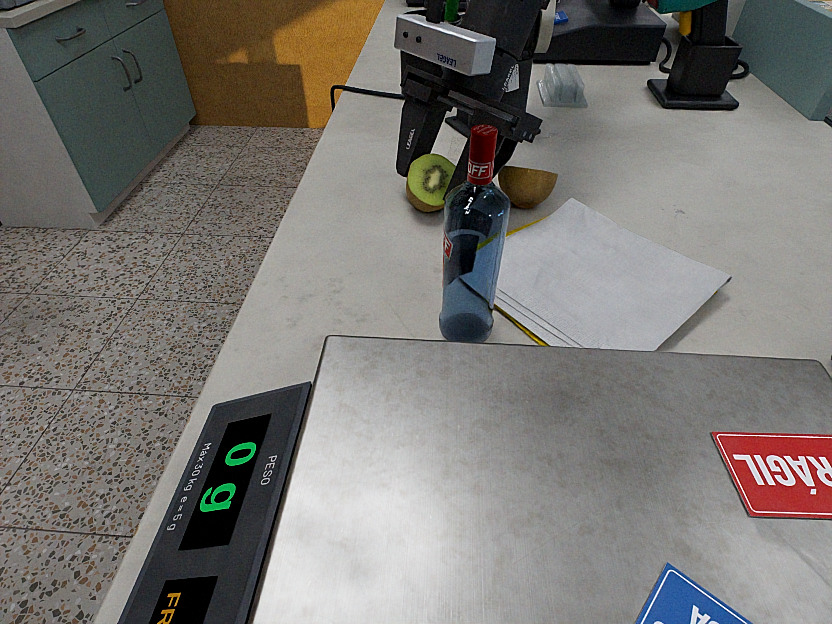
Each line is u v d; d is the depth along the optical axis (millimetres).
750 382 268
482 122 424
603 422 250
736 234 468
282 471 241
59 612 1045
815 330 376
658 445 241
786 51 703
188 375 1506
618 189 529
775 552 204
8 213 2058
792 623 186
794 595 193
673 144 605
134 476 1268
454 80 428
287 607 191
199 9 2422
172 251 1961
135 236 2038
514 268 419
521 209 502
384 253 450
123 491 1239
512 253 434
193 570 221
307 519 216
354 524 214
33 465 1292
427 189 473
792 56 690
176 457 303
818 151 589
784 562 202
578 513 217
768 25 746
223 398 334
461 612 189
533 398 261
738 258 441
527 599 192
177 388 1470
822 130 631
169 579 223
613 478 228
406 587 196
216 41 2516
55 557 1125
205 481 257
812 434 243
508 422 251
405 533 211
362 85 757
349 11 2378
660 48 879
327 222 487
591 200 513
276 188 2310
